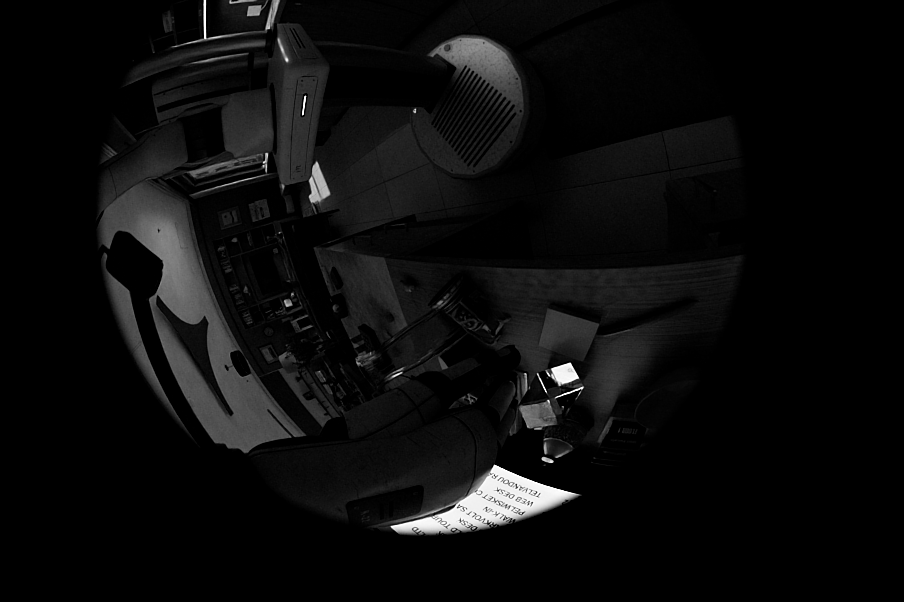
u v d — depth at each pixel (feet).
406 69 2.390
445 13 3.383
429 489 0.173
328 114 6.498
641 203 2.061
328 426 0.250
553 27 2.208
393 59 2.200
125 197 3.417
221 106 1.058
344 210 9.196
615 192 2.328
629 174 2.124
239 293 12.967
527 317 0.975
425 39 3.946
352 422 0.260
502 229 3.018
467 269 1.213
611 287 0.645
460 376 0.420
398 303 1.955
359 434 0.237
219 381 6.419
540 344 0.900
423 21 3.631
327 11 2.496
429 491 0.171
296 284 8.261
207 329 8.535
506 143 2.526
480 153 2.837
